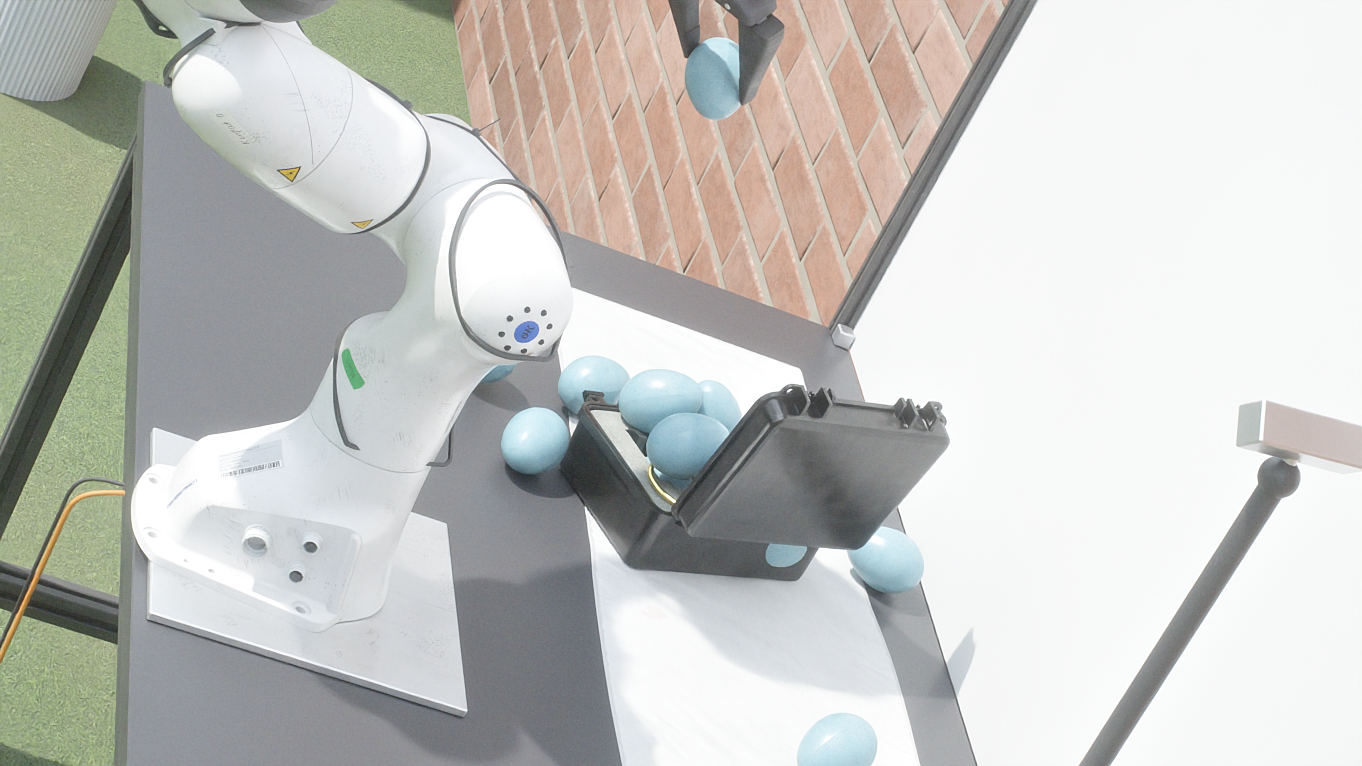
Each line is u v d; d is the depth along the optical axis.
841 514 3.143
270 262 3.322
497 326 2.650
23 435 3.680
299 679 2.766
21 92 5.191
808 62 4.418
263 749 2.666
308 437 2.803
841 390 3.659
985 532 3.281
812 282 4.170
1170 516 2.949
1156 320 3.093
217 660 2.736
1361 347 2.745
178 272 3.225
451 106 5.875
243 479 2.798
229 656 2.748
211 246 3.296
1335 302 2.807
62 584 3.804
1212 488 2.897
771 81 4.524
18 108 5.167
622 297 3.606
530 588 3.041
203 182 3.396
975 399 3.401
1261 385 2.876
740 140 4.569
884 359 3.650
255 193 3.427
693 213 4.645
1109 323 3.179
